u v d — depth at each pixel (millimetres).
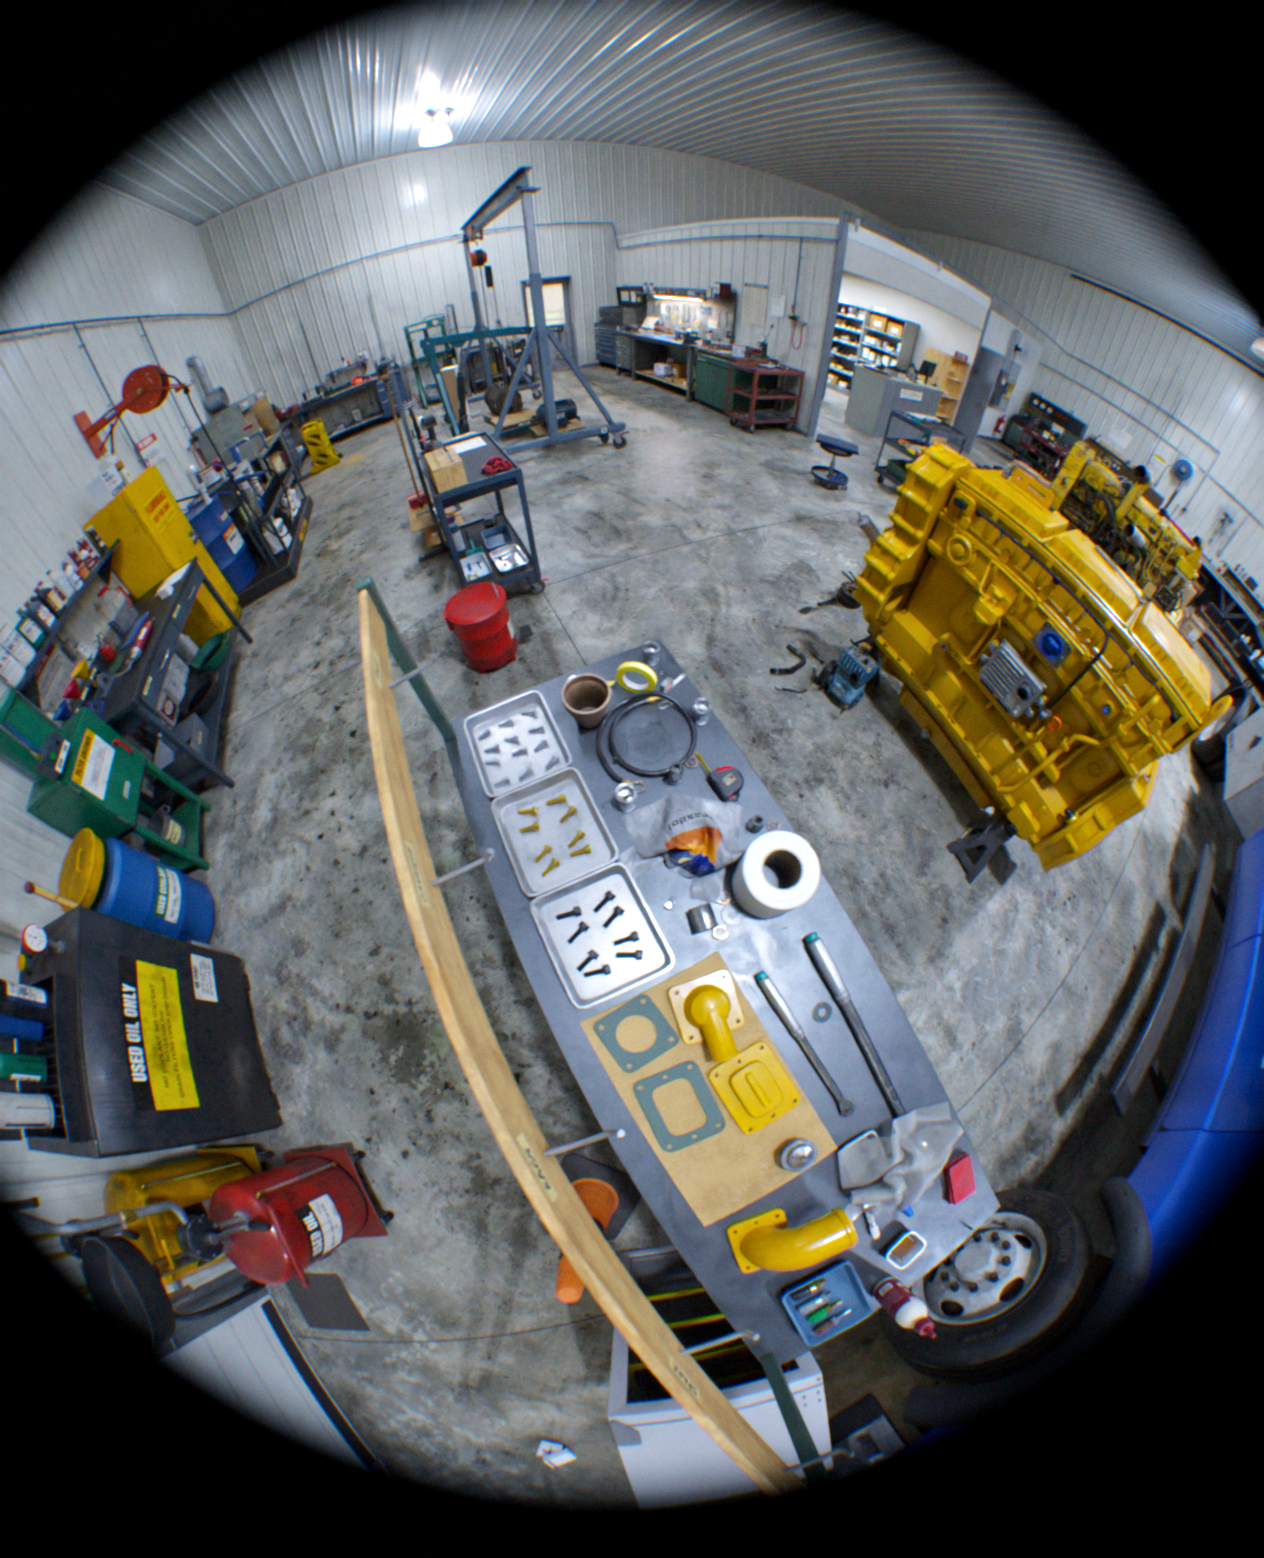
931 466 1136
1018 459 5076
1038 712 1165
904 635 1688
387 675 626
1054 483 1691
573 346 6422
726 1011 680
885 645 1815
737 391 3916
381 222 2911
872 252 2204
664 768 1004
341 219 2555
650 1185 533
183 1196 445
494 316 5256
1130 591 717
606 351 6152
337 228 2657
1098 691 853
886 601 1588
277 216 1960
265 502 2919
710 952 786
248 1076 1046
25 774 719
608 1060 677
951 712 1564
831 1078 609
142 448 1731
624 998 746
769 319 3586
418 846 467
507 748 1041
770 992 713
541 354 2796
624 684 1104
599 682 1032
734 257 3236
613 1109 626
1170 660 574
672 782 965
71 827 949
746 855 782
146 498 1522
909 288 2607
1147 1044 609
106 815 1067
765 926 805
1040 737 1105
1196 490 2385
